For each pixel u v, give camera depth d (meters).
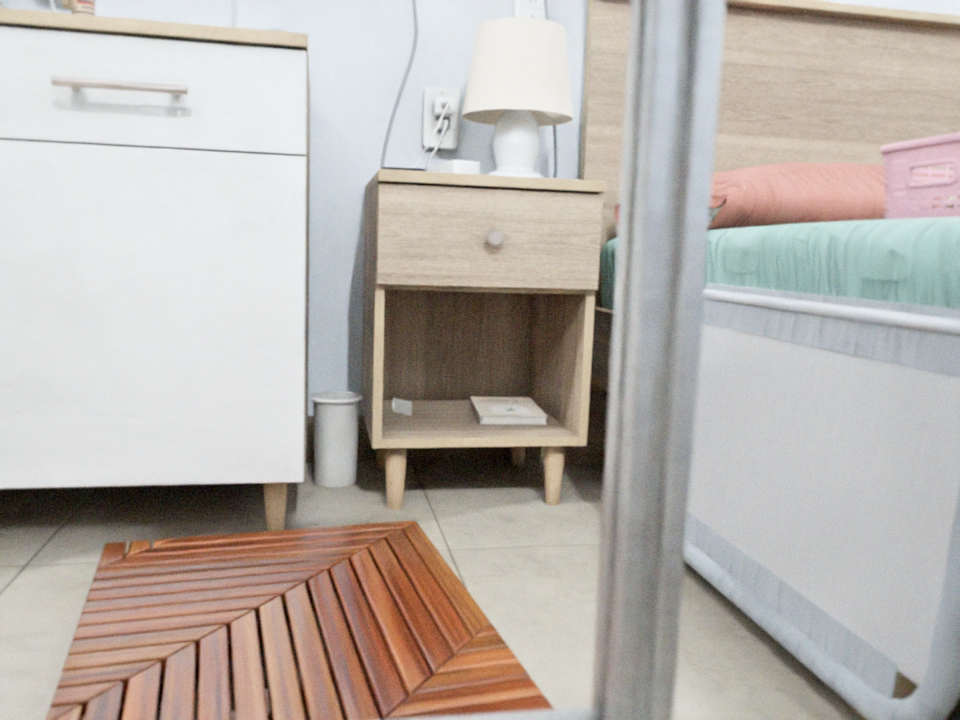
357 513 1.391
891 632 0.710
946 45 1.795
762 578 0.909
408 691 0.777
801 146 1.762
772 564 0.896
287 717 0.720
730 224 1.255
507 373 1.746
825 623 0.797
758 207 1.222
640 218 0.375
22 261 1.101
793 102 1.745
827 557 0.803
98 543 1.214
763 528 0.916
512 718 0.424
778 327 0.917
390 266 1.306
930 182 0.917
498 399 1.668
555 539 1.299
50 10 1.501
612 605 0.406
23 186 1.089
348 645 0.853
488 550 1.242
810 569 0.828
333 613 0.926
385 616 0.923
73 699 0.737
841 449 0.797
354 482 1.560
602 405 1.755
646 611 0.408
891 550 0.718
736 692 0.861
